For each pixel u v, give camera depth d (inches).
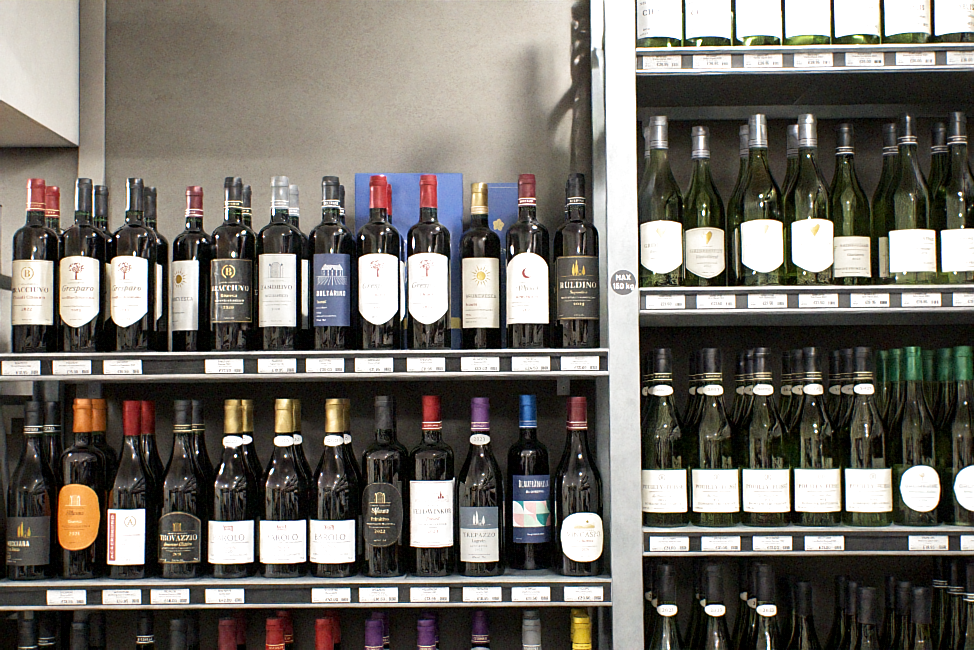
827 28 92.30
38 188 93.36
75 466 91.24
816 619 104.41
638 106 105.31
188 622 94.84
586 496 90.48
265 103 107.46
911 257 90.76
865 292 89.85
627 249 90.52
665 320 104.69
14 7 93.49
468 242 95.53
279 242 91.85
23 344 91.79
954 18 91.76
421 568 90.56
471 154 106.96
